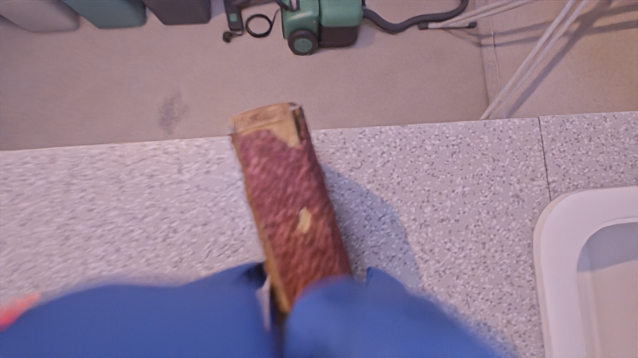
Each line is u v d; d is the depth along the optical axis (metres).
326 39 1.040
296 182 0.071
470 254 0.170
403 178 0.171
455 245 0.170
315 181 0.073
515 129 0.178
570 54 0.784
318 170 0.079
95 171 0.161
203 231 0.162
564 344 0.161
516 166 0.176
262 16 1.104
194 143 0.166
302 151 0.072
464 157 0.175
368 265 0.166
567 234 0.167
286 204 0.070
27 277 0.154
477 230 0.171
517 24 0.965
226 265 0.161
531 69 0.765
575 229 0.168
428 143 0.174
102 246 0.158
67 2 0.915
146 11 1.089
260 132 0.071
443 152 0.174
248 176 0.071
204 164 0.165
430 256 0.168
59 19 0.994
